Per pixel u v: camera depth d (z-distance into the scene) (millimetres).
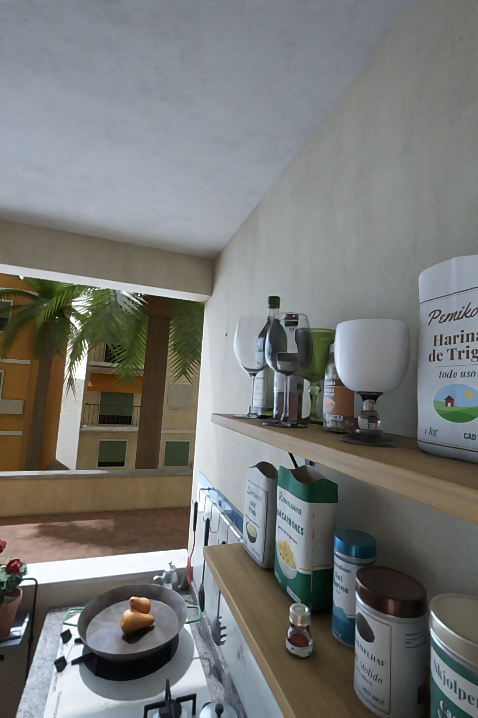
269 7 616
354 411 490
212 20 643
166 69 747
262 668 453
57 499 4804
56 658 1146
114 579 1533
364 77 710
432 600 348
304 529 563
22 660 1403
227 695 1060
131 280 1661
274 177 1097
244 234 1369
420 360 368
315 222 848
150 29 666
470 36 485
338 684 420
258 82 766
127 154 1029
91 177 1154
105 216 1415
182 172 1099
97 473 4992
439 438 335
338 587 504
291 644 462
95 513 4897
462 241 468
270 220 1125
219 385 1516
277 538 648
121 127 923
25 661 1406
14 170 1140
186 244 1642
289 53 697
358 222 687
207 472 1577
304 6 611
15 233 1509
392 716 373
